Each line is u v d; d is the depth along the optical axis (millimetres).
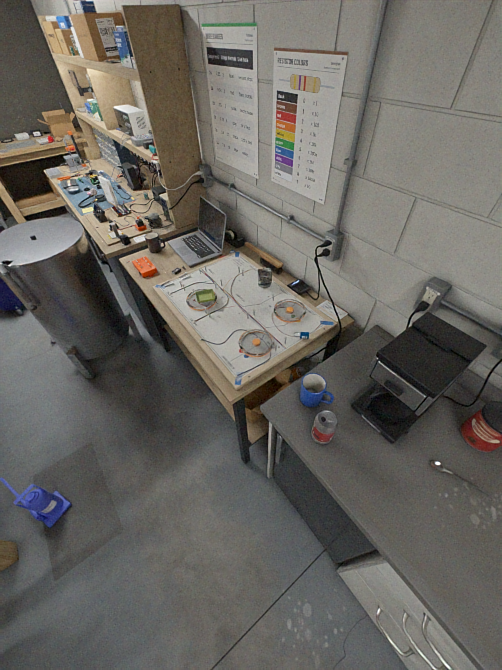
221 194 1764
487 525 742
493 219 740
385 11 709
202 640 1239
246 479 1666
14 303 2604
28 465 1749
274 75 1063
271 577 1372
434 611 640
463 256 836
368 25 762
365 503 782
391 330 1181
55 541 1489
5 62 3217
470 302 880
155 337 2430
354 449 880
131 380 2145
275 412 968
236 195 1644
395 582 800
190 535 1492
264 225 1555
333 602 1309
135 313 2505
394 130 829
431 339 767
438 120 736
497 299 817
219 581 1367
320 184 1125
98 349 2013
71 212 2807
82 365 2028
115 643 1239
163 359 2270
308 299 1409
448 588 663
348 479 824
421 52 701
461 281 872
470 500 781
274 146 1226
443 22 646
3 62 3209
